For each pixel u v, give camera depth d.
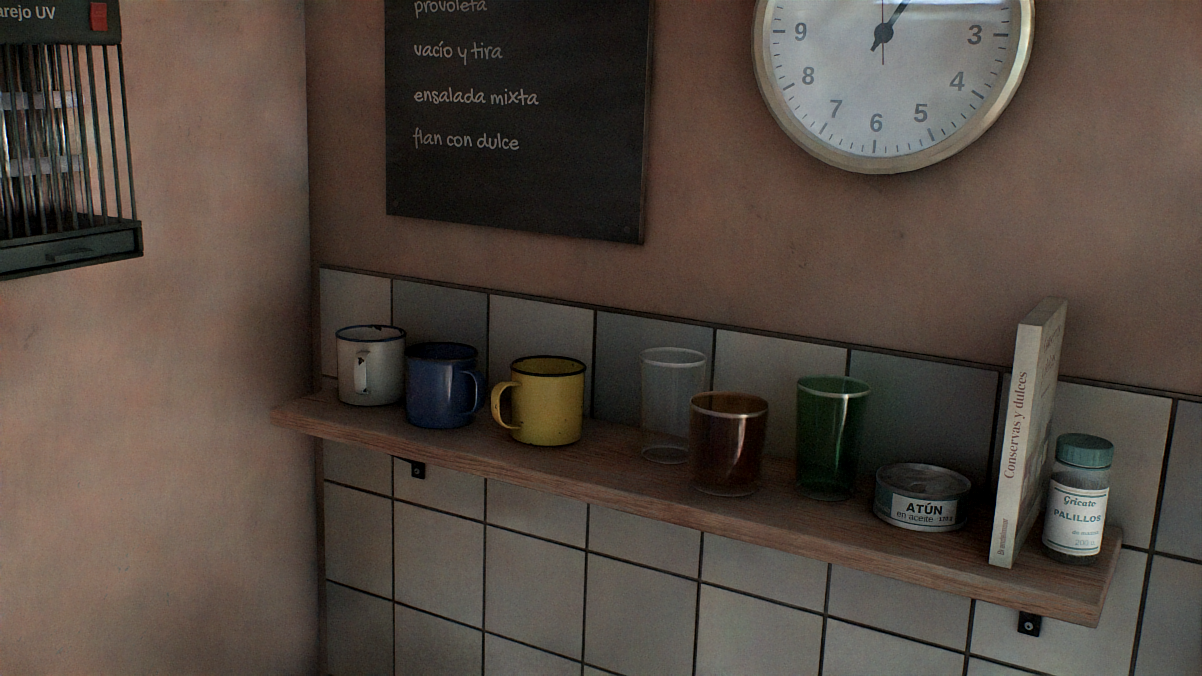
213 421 1.406
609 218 1.262
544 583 1.409
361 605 1.576
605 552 1.354
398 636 1.551
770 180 1.174
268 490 1.508
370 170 1.435
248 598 1.505
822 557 1.005
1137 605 1.065
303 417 1.294
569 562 1.384
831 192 1.144
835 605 1.218
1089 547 0.961
